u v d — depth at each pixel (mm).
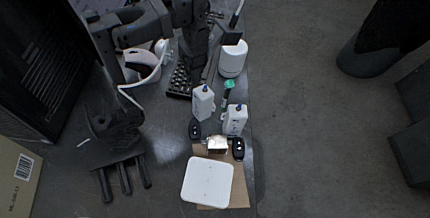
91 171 444
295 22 2234
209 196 407
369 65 1740
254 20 2283
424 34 1466
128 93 337
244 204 419
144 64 519
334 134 1630
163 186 447
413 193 1417
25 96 402
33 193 443
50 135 476
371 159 1529
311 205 1400
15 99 383
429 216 1354
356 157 1540
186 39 330
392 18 1472
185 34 325
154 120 523
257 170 1510
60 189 452
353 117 1691
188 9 271
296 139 1623
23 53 389
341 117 1696
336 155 1552
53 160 484
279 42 2115
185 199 406
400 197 1407
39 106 436
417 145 1387
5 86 363
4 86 362
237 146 466
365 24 1653
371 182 1456
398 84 1780
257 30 2210
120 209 428
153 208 427
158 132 507
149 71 542
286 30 2188
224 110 529
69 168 473
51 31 446
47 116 460
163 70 599
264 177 1492
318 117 1705
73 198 442
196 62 353
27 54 395
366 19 1659
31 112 419
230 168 431
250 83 1892
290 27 2204
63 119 513
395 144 1536
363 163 1518
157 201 433
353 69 1825
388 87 1804
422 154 1356
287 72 1934
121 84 317
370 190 1432
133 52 507
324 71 1919
